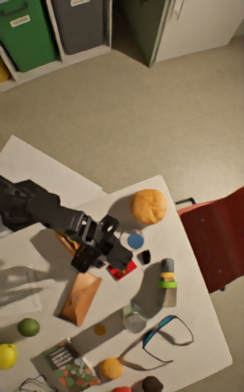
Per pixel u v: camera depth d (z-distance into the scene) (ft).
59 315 2.590
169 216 2.748
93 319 2.617
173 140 5.349
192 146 5.352
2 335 2.560
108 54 5.506
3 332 2.564
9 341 2.556
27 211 1.748
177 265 2.701
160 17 3.958
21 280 2.623
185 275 2.693
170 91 5.461
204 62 5.575
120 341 2.602
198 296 2.676
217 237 3.701
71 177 3.320
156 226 2.733
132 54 5.526
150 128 5.357
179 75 5.511
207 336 2.634
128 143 5.309
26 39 4.303
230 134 5.414
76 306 2.552
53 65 5.299
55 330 2.590
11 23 3.780
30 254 2.660
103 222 2.139
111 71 5.463
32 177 3.304
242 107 5.494
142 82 5.459
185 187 5.262
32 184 3.265
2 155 3.318
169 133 5.361
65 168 3.329
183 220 3.708
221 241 3.695
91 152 5.266
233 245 3.637
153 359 2.592
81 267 1.999
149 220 2.582
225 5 4.031
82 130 5.305
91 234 1.849
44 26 4.172
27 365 2.536
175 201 5.227
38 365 2.541
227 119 5.447
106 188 5.205
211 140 5.382
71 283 2.647
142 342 2.608
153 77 5.482
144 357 2.592
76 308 2.553
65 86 5.393
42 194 1.808
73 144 5.270
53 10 4.121
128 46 5.546
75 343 2.584
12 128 5.263
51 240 2.683
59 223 1.728
